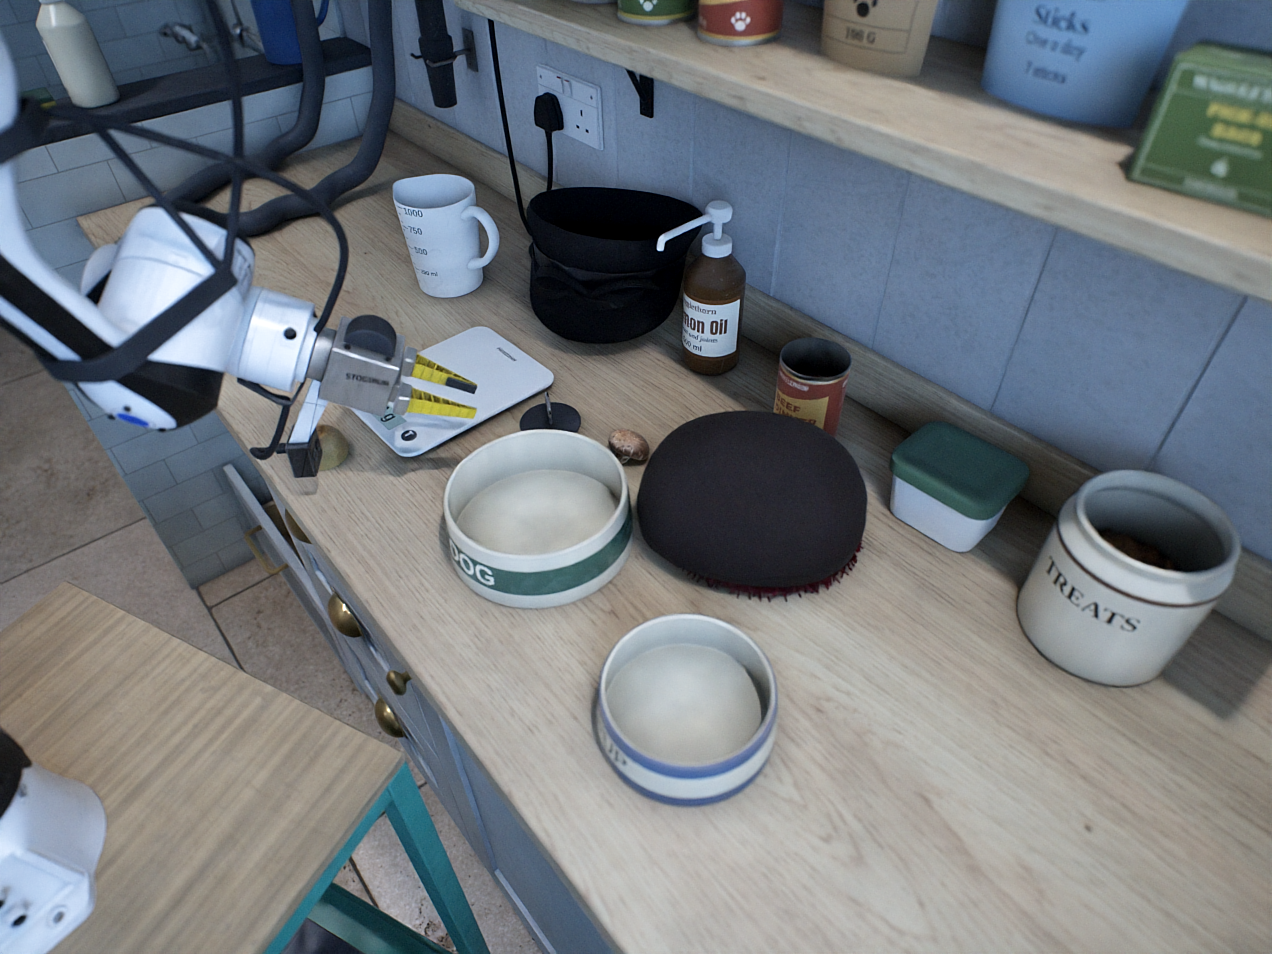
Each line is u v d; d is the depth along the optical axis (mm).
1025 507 849
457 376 854
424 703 995
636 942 558
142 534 2088
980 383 849
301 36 1450
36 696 783
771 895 578
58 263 1418
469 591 784
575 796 633
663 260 967
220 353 647
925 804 623
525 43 1193
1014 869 587
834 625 746
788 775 642
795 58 679
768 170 941
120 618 849
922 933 558
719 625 685
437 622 758
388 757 729
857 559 802
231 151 1503
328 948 1149
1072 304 734
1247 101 435
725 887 582
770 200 960
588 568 752
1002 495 753
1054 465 809
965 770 642
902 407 929
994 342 814
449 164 1526
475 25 1272
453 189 1165
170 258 618
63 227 1395
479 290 1191
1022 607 735
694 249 1109
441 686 708
